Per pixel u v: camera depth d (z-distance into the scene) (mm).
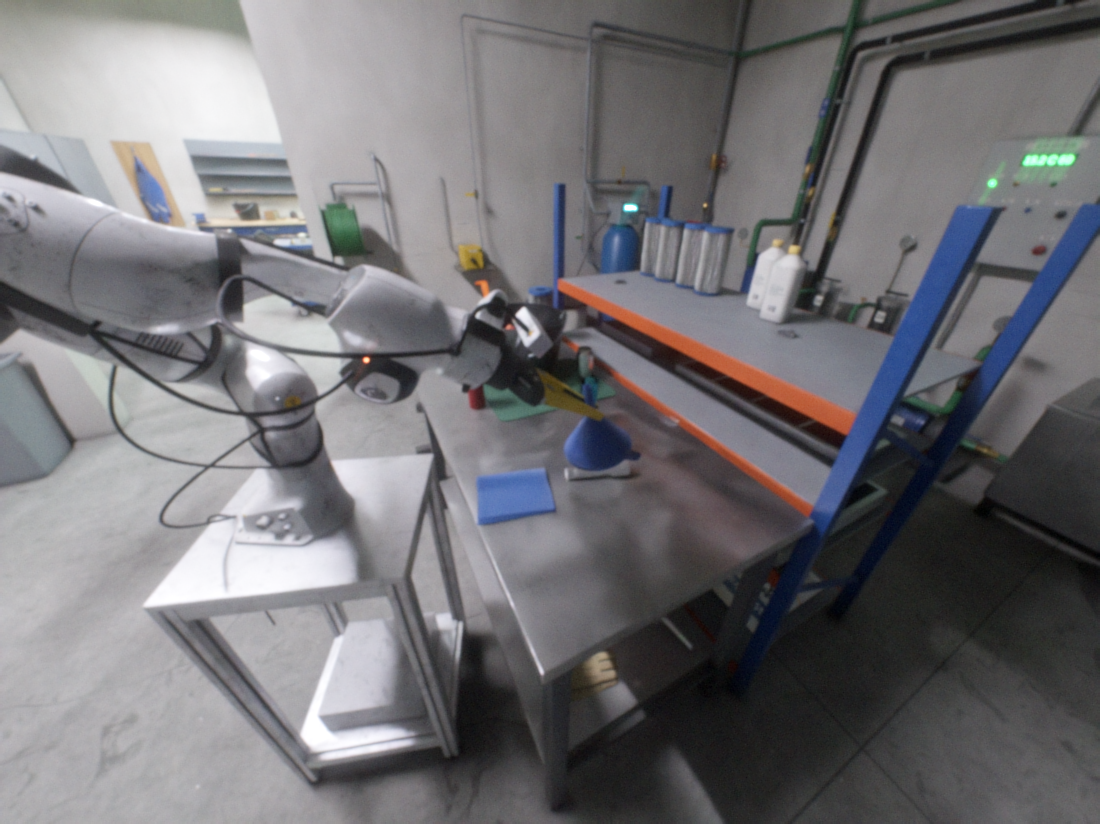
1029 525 2059
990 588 1728
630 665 1233
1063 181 1946
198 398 2988
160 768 1147
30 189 337
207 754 1177
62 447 2342
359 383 464
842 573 1777
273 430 655
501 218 3090
